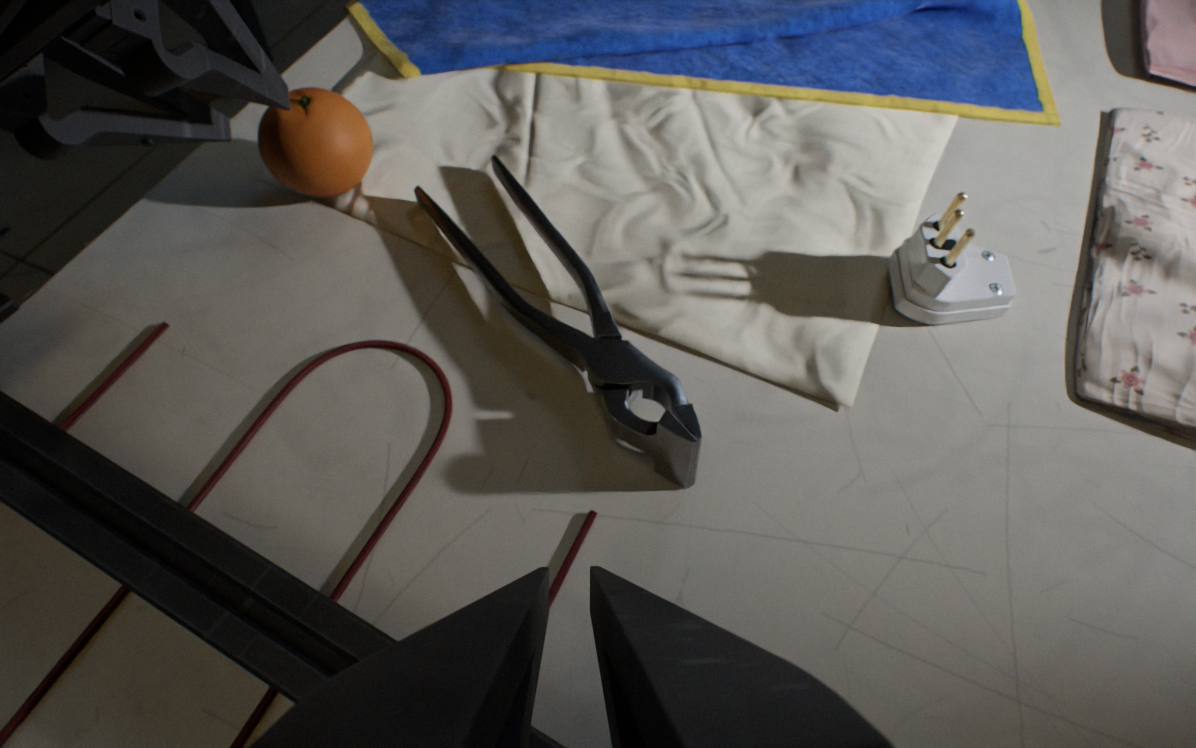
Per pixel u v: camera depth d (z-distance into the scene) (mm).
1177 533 290
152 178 1475
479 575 278
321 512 290
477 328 338
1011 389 325
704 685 84
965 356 334
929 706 255
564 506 293
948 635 268
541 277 354
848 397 318
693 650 95
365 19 460
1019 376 329
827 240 370
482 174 390
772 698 80
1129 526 292
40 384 319
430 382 323
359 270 356
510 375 325
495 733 90
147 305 343
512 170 392
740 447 308
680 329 337
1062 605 275
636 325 338
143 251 360
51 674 254
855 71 438
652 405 318
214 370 324
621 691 118
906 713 254
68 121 289
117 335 333
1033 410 319
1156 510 295
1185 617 273
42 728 248
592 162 397
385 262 359
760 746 70
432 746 71
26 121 283
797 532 288
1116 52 457
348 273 355
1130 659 265
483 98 424
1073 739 251
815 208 381
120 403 315
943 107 421
